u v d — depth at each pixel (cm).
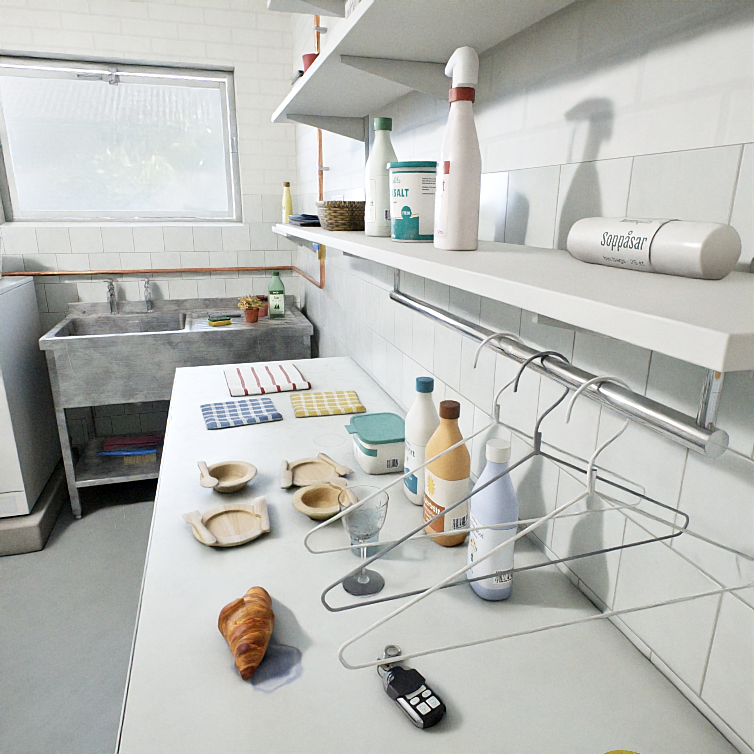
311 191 273.1
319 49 216.2
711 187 58.6
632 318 33.2
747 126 54.7
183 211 311.9
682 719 63.9
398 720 63.5
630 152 69.8
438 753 59.7
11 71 272.8
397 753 59.7
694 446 32.3
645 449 70.6
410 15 79.9
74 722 164.6
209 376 191.0
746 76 54.4
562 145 82.7
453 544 95.7
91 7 265.4
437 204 79.0
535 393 94.0
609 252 55.9
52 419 291.7
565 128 81.7
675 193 63.1
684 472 64.9
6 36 259.4
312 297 290.3
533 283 44.7
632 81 68.6
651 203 66.6
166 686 67.8
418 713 62.5
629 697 66.7
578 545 85.7
